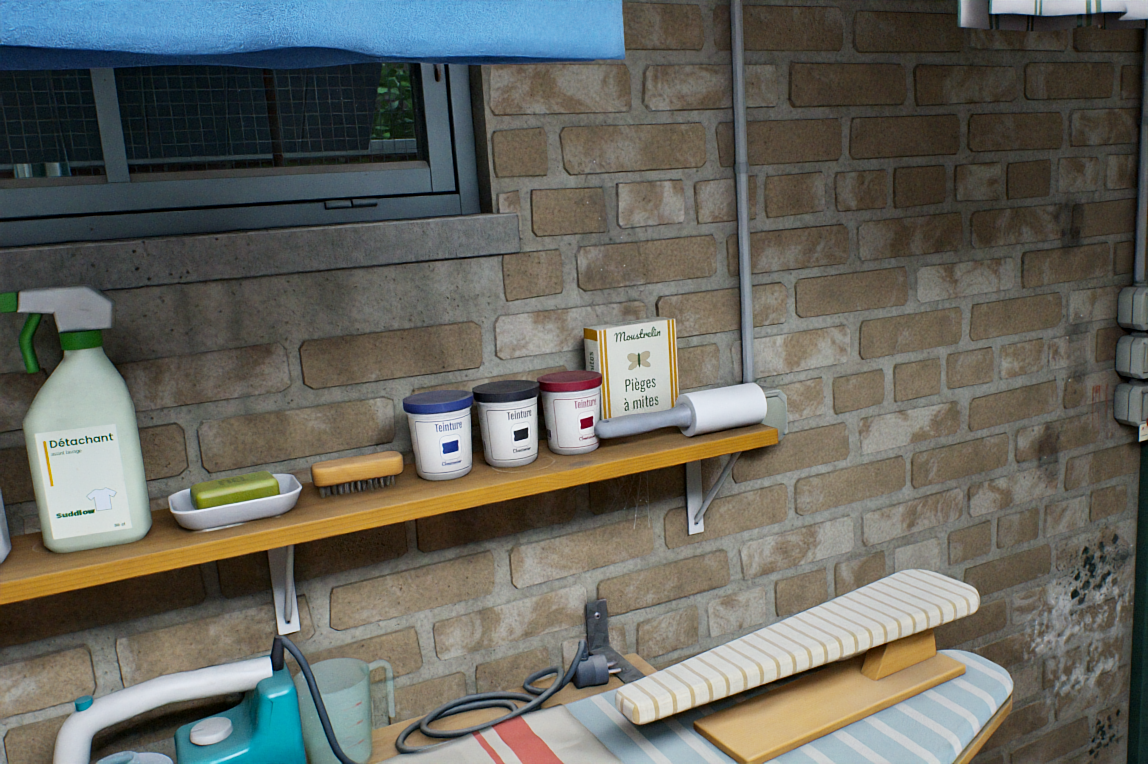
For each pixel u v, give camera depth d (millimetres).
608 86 1191
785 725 989
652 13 1204
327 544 1115
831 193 1370
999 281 1539
